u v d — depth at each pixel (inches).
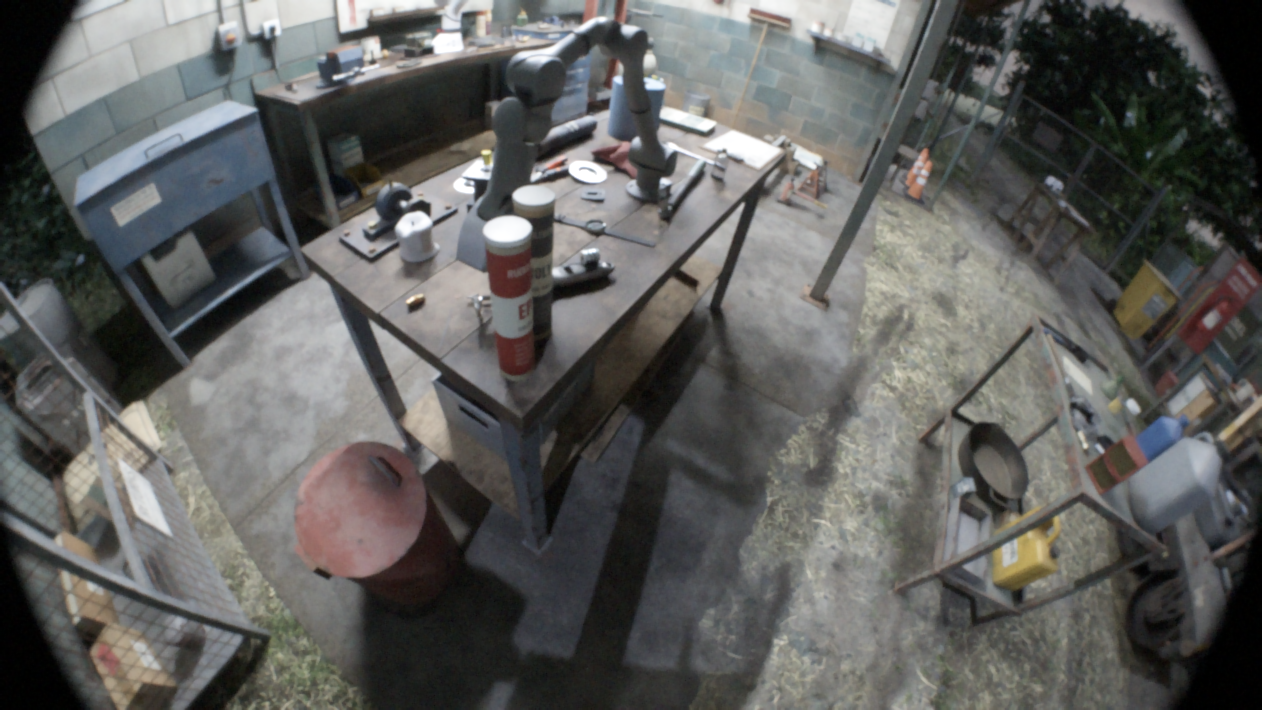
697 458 60.61
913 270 111.85
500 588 44.53
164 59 39.21
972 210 173.96
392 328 26.05
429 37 73.40
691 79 166.23
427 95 101.11
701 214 40.25
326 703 30.69
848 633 44.70
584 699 37.30
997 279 123.91
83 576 12.64
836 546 53.31
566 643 41.41
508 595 44.13
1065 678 36.46
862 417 70.23
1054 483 64.22
